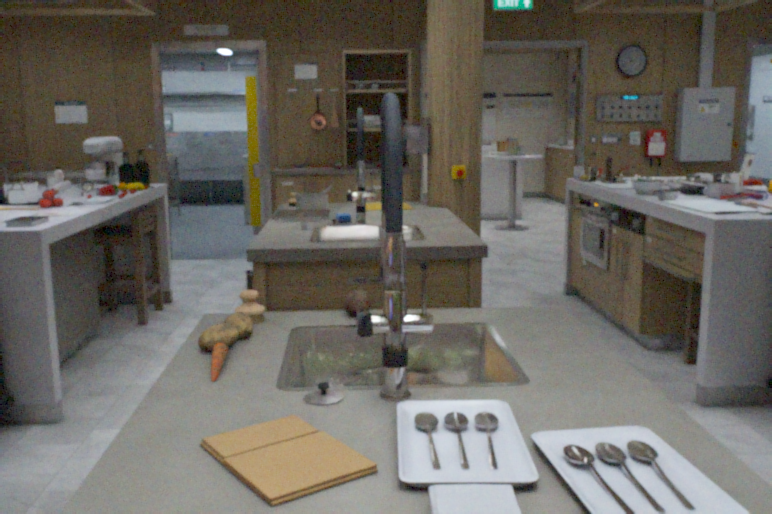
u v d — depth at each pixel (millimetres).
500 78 13033
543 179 13366
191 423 1283
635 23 7588
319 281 3064
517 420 1282
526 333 1795
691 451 1157
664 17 7591
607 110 7695
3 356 3545
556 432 1191
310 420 1291
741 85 7741
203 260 7765
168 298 5949
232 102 12908
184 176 12420
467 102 4200
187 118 12922
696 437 1207
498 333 1798
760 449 3260
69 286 4566
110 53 7421
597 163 7814
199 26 7409
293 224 3686
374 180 7296
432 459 1118
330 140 7639
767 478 3000
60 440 3424
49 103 7477
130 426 1273
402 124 7643
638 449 1142
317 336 1866
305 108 7574
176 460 1144
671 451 1121
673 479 1056
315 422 1282
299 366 1865
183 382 1484
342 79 7541
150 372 4334
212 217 11168
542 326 1854
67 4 7326
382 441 1204
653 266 4549
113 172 5433
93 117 7518
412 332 1367
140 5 5206
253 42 7455
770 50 11907
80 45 7396
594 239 5649
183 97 12859
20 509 2819
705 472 1089
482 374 1893
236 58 12787
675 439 1201
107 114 7519
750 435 3403
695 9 5779
